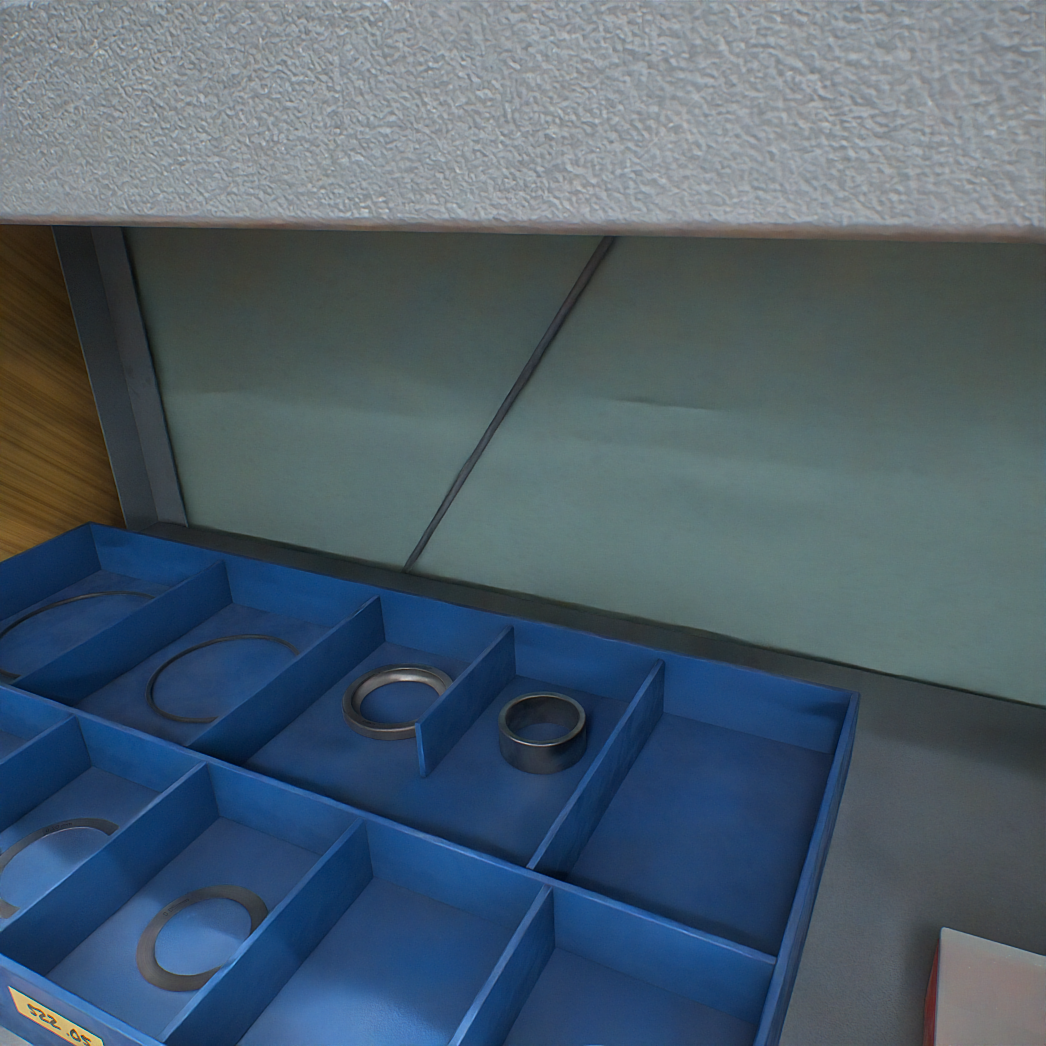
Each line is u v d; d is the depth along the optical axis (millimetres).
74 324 744
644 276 534
